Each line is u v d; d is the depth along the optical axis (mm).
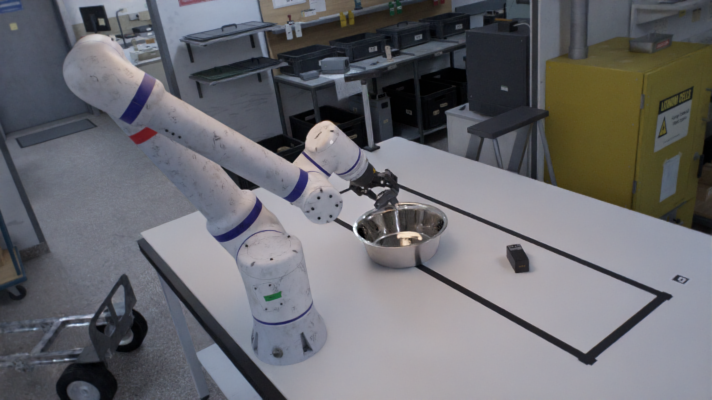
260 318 1383
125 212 4566
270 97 4771
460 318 1488
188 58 4273
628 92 2407
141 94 1135
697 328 1340
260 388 1349
